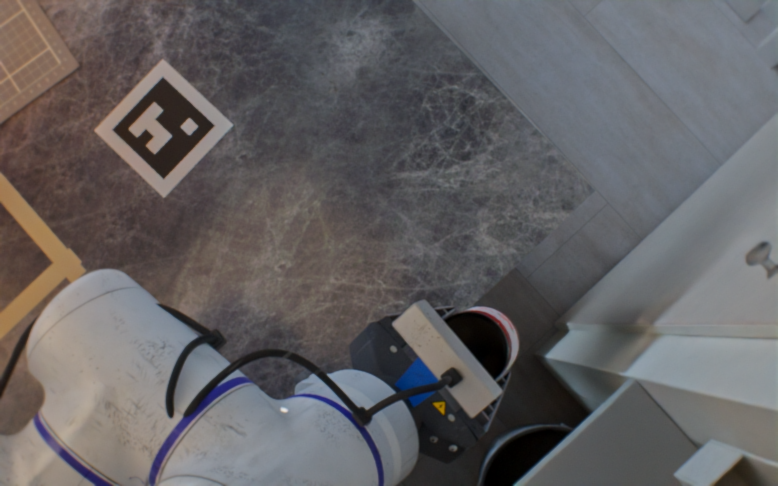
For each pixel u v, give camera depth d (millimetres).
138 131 1203
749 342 902
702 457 992
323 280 1190
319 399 838
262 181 1199
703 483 929
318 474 782
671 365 1062
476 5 2097
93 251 1194
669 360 1088
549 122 2079
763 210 1278
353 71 1207
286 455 778
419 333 879
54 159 1202
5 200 1198
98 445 798
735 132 2076
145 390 797
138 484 812
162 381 799
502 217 1194
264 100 1205
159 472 793
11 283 1192
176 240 1194
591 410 1918
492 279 1189
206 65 1209
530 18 2095
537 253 2061
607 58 2088
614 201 2068
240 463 760
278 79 1207
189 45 1210
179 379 801
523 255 1191
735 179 1727
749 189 1512
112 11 1214
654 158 2073
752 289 974
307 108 1204
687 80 2084
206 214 1196
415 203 1196
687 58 2087
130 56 1210
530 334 2050
